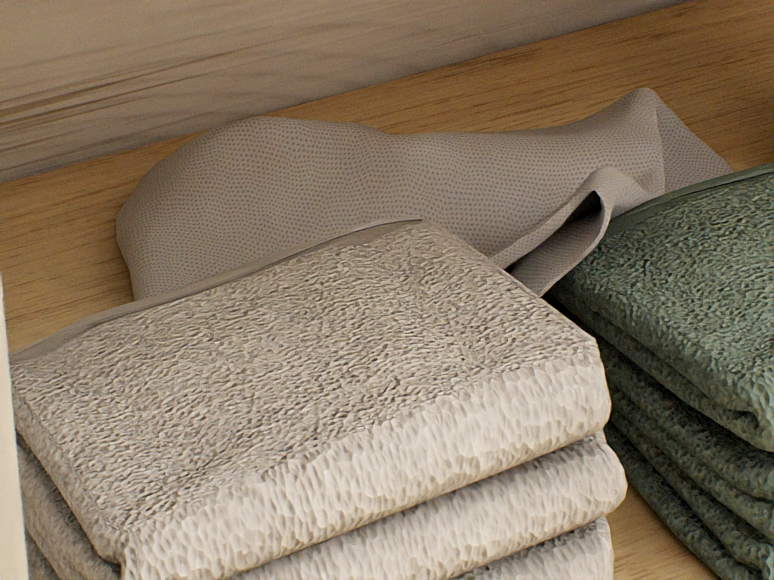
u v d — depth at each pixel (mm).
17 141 841
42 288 771
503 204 768
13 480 356
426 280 613
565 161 774
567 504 559
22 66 830
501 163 774
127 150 857
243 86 882
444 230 645
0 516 357
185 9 856
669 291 653
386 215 763
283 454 526
